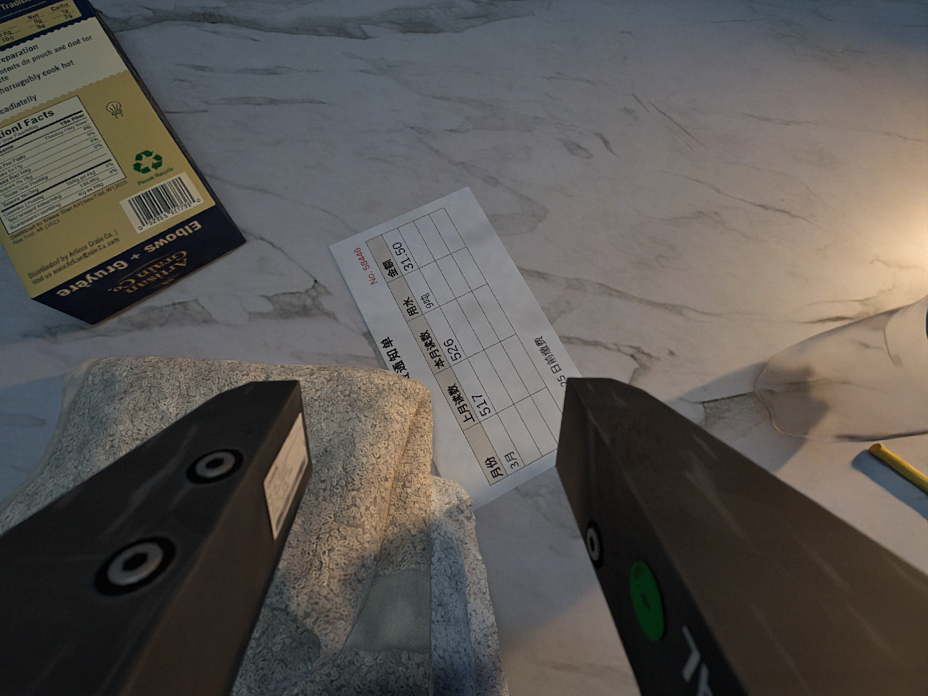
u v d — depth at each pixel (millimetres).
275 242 291
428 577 181
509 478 257
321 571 152
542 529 251
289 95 322
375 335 276
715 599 51
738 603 50
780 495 66
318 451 197
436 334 278
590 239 301
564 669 233
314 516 172
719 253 302
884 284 301
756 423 272
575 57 342
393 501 198
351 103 323
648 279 295
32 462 249
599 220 305
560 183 312
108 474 68
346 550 160
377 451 193
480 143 318
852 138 332
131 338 270
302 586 147
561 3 356
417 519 192
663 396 274
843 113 338
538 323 283
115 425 220
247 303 279
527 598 241
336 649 144
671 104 334
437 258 292
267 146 310
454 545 202
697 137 327
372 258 290
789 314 292
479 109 326
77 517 61
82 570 53
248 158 307
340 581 152
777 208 313
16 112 253
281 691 161
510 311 284
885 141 333
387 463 192
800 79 345
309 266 287
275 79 326
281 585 149
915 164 328
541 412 268
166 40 331
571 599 242
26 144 247
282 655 153
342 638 144
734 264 300
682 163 320
